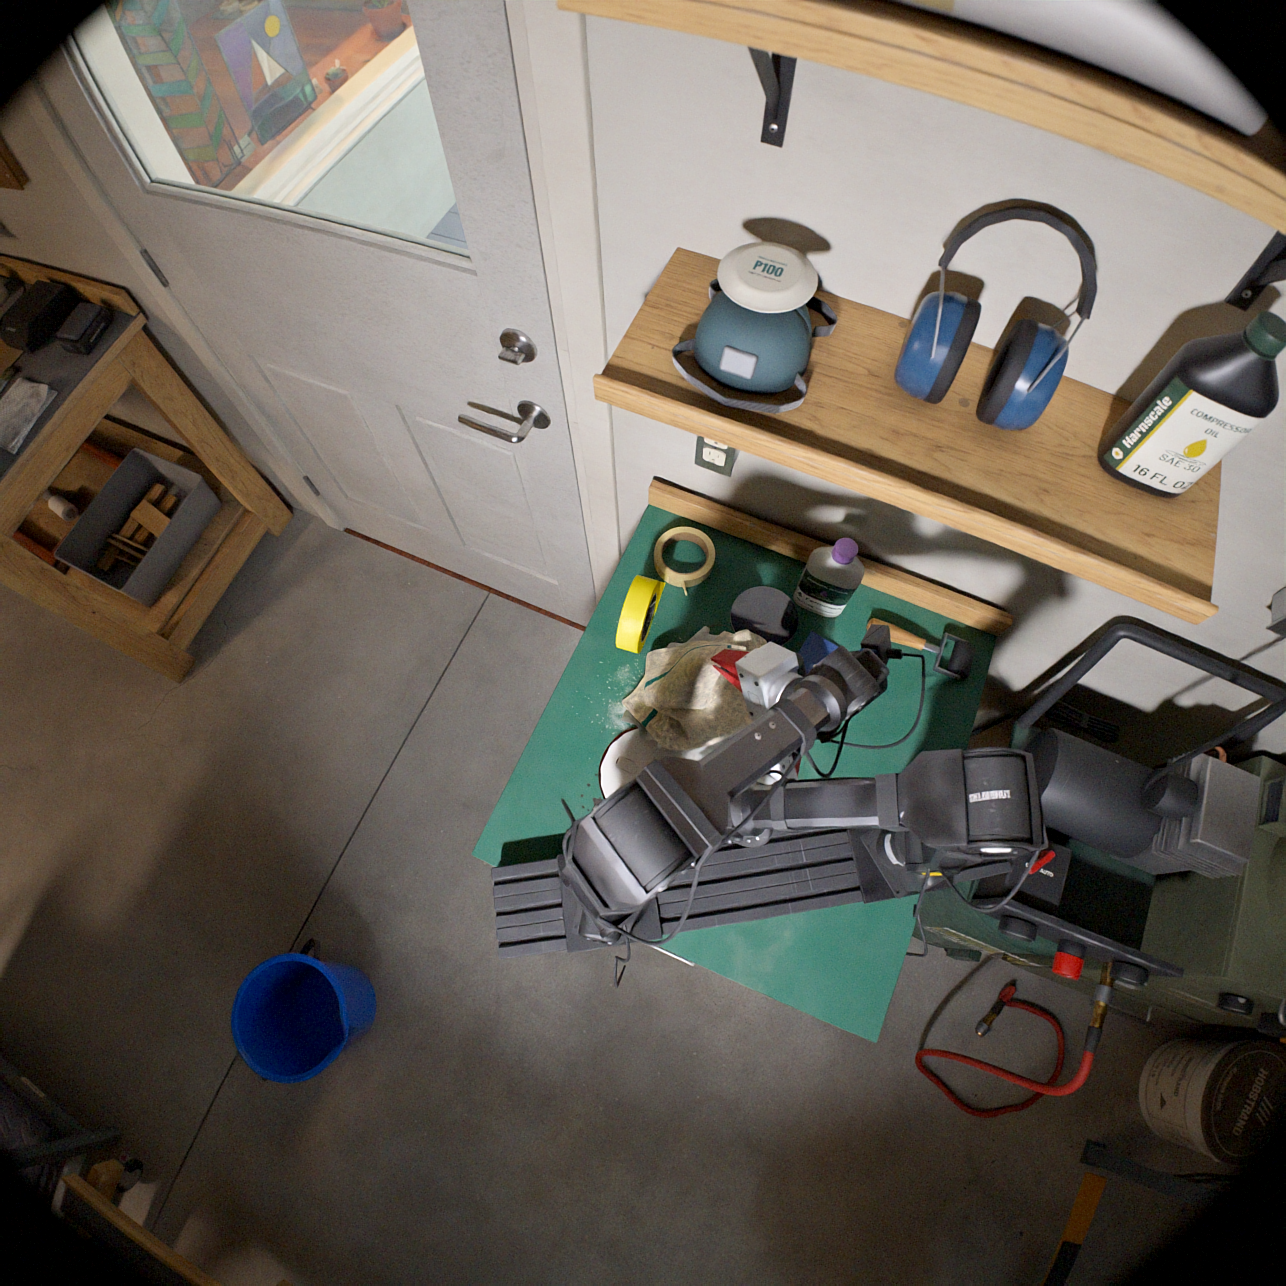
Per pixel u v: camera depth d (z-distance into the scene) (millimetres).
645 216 754
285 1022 1634
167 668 1956
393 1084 1634
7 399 1334
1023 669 1237
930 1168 1536
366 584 2142
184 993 1711
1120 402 684
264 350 1393
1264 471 671
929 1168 1536
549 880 960
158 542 1873
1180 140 302
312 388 1465
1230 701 1034
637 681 1107
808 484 1048
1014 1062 1617
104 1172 1370
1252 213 311
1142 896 1075
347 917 1784
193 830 1871
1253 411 513
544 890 957
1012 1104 1580
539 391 1130
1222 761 933
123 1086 1618
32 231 1321
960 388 690
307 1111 1608
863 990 935
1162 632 975
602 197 754
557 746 1071
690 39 563
